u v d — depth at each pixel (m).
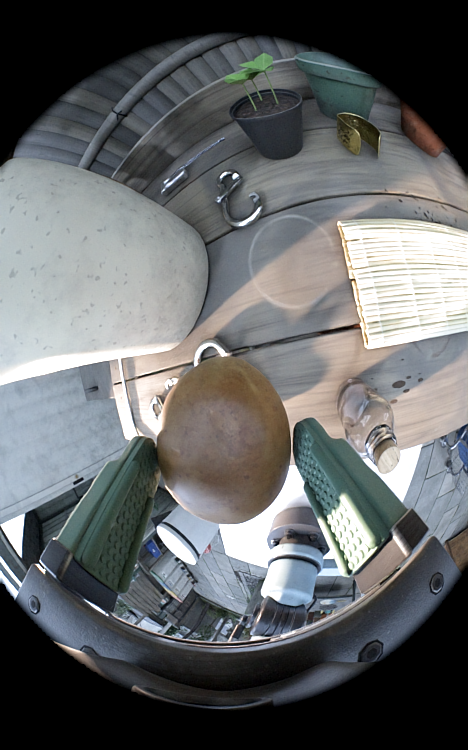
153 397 0.284
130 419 0.329
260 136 0.090
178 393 0.080
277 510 0.313
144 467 0.072
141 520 0.055
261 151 0.119
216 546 1.647
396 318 0.101
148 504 0.064
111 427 1.125
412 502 0.553
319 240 0.132
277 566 0.194
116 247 0.085
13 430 0.373
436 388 0.084
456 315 0.051
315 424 0.076
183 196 0.197
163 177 0.211
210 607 2.869
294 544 0.217
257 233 0.161
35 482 0.435
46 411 0.647
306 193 0.124
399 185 0.056
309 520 0.244
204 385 0.077
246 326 0.186
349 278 0.126
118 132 0.122
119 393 0.356
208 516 0.072
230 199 0.166
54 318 0.065
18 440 0.396
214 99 0.074
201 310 0.210
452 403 0.067
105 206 0.066
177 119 0.101
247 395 0.072
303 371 0.164
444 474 0.380
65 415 0.783
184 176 0.180
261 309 0.175
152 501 0.067
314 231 0.132
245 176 0.149
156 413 0.277
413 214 0.061
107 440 1.072
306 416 0.168
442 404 0.078
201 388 0.076
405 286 0.089
